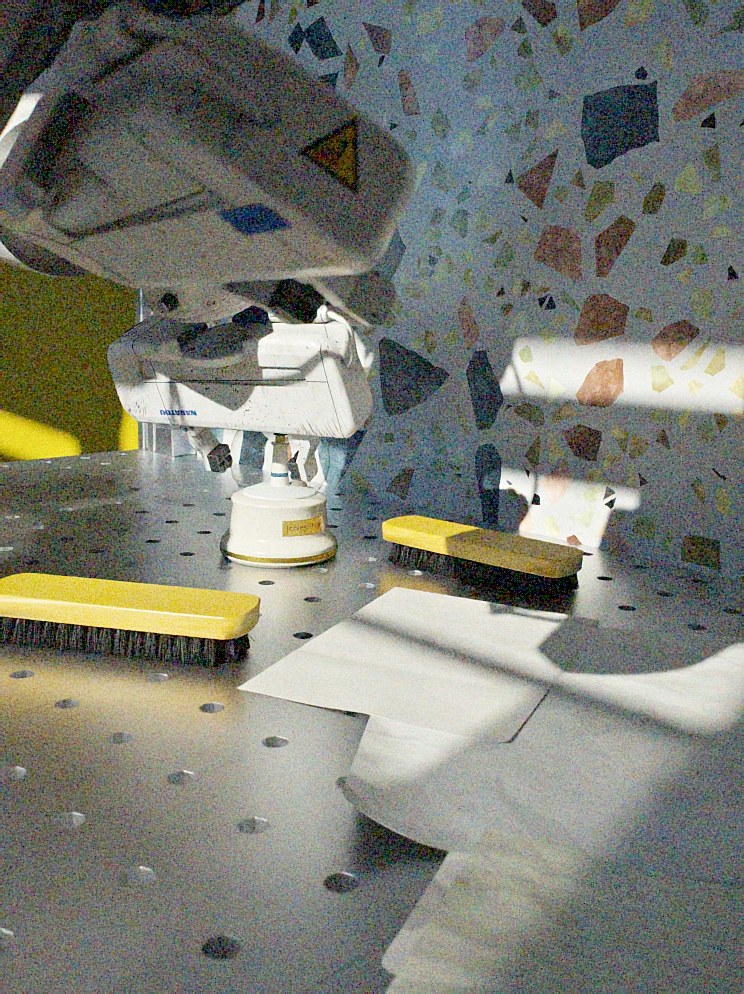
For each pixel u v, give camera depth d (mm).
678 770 429
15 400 2013
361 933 315
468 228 885
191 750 437
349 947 308
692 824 385
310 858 356
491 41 842
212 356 656
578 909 329
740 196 703
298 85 247
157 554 763
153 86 243
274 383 662
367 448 1016
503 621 624
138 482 1048
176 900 329
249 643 564
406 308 952
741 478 728
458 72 872
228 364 655
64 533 819
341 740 452
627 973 298
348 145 254
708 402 740
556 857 359
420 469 965
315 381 642
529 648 577
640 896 337
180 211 297
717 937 317
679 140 731
